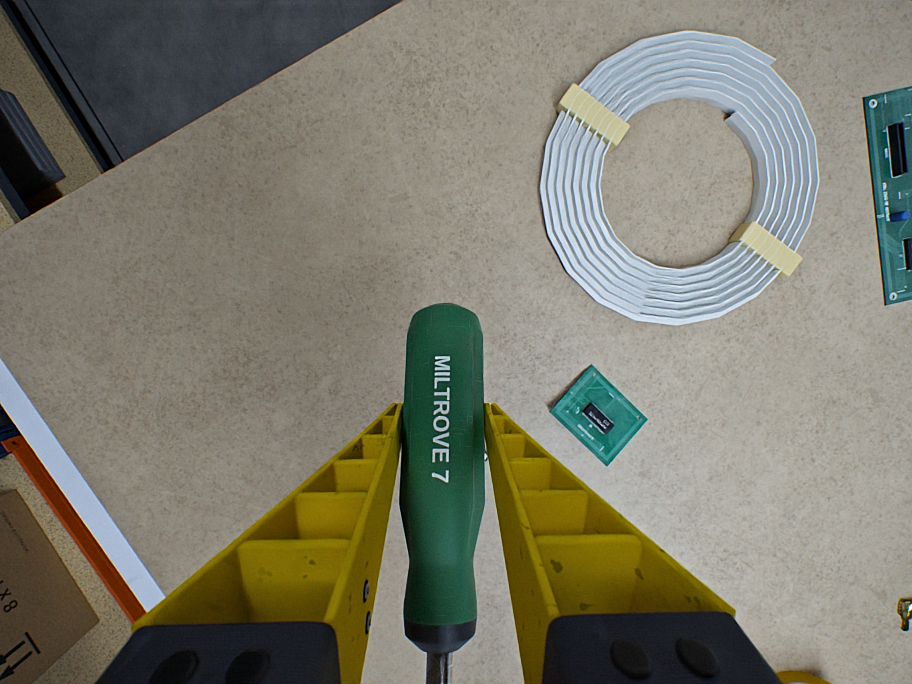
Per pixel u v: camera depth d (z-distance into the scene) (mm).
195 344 405
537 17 380
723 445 430
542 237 402
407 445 124
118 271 396
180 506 423
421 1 376
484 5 377
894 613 456
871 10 386
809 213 389
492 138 390
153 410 411
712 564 445
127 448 415
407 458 122
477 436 125
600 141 376
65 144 1062
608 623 51
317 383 412
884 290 414
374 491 81
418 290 405
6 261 392
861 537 445
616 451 419
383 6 1172
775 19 385
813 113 395
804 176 388
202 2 1160
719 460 432
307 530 81
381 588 438
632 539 68
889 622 458
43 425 413
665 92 372
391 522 430
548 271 406
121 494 420
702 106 392
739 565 445
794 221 395
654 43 372
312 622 51
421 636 101
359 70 381
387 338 409
